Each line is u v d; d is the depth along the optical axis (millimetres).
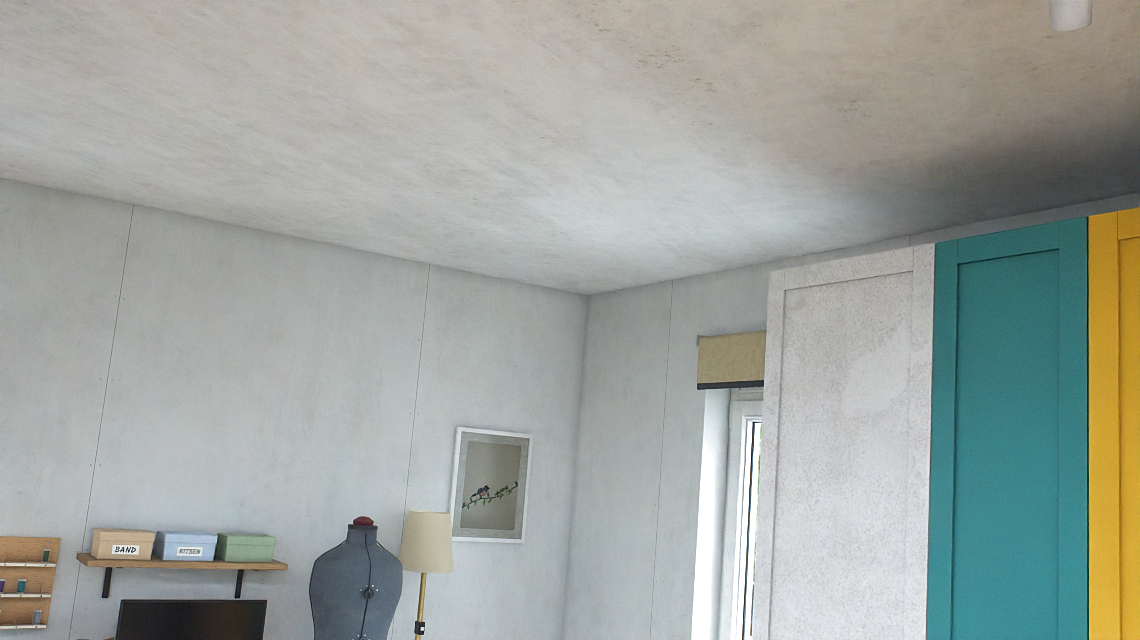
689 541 3931
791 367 2740
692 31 1938
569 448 4655
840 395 2584
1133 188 2642
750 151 2591
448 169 2953
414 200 3326
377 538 4101
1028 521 2112
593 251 3858
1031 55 1926
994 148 2432
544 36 2012
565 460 4637
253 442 3857
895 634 2340
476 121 2530
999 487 2178
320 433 4006
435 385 4303
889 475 2421
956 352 2314
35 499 3433
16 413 3423
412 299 4278
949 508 2263
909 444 2377
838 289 2643
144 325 3674
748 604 3857
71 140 2962
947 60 1976
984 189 2747
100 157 3115
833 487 2557
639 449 4279
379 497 4120
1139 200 2667
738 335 3800
